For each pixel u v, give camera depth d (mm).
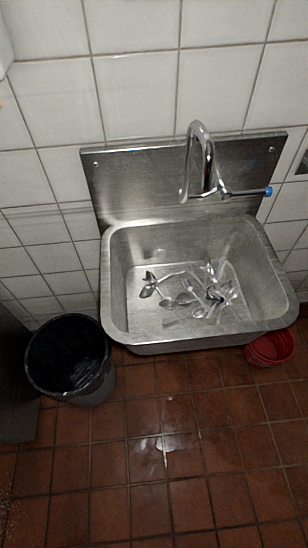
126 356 1368
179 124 560
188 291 794
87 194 682
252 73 496
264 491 1042
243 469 1084
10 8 397
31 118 523
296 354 1345
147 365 1338
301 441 1132
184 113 543
